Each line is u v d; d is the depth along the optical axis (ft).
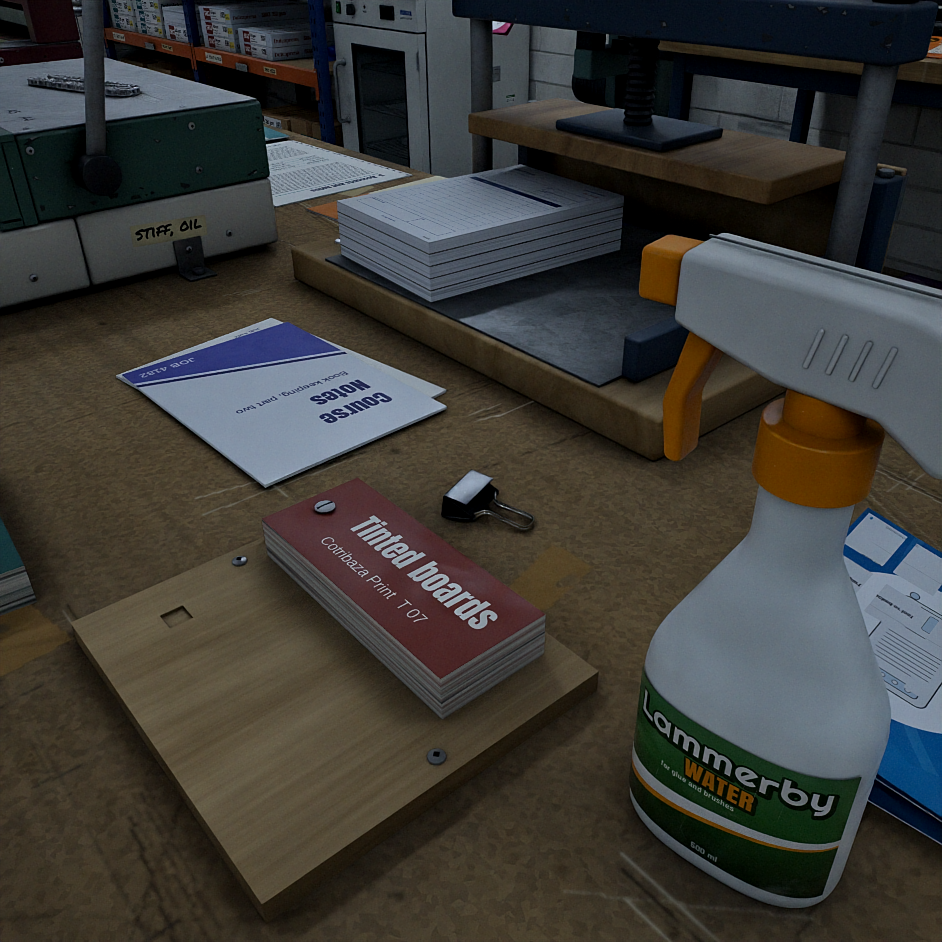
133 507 1.761
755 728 0.922
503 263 2.442
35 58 4.053
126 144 2.609
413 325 2.394
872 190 2.217
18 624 1.475
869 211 2.241
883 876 1.076
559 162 3.131
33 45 4.036
